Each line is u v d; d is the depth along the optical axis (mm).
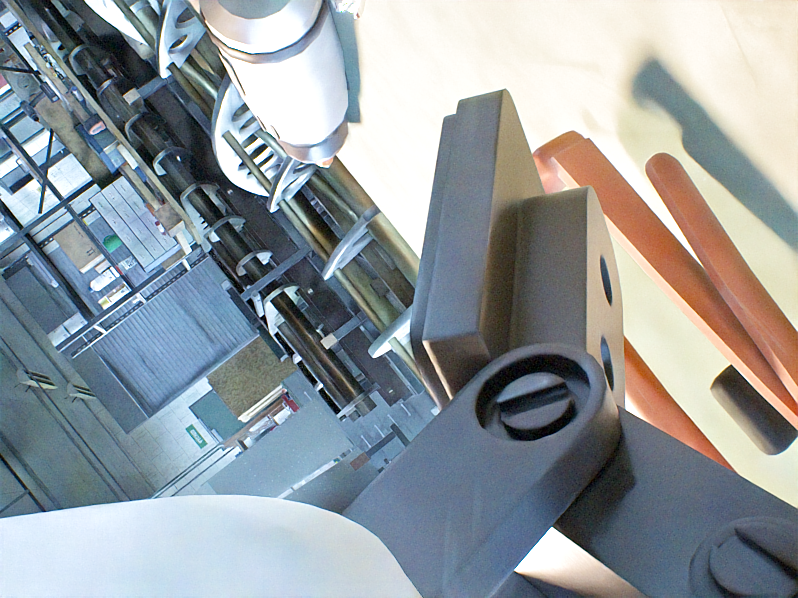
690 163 263
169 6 1849
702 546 85
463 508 88
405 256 1794
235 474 6779
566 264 113
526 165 130
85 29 4276
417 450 94
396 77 412
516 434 94
